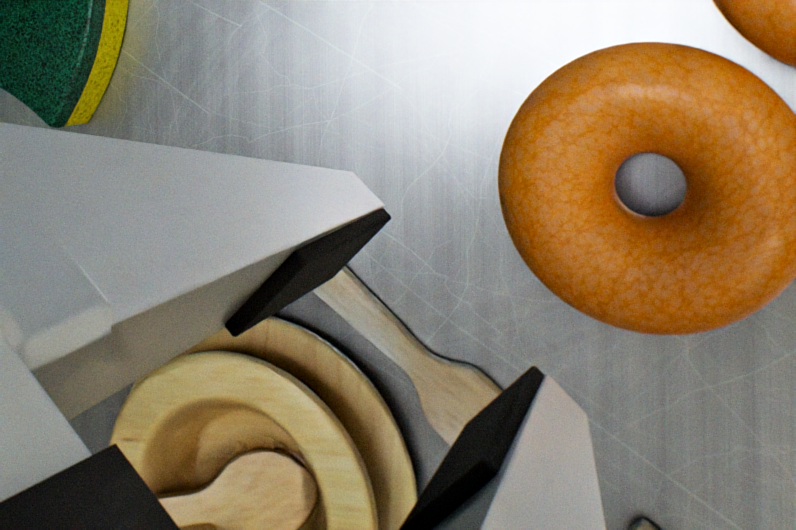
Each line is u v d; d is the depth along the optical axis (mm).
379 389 360
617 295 282
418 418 353
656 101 276
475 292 343
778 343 299
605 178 293
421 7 350
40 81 399
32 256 63
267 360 368
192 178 95
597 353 324
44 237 65
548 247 291
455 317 346
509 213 301
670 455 314
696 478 310
